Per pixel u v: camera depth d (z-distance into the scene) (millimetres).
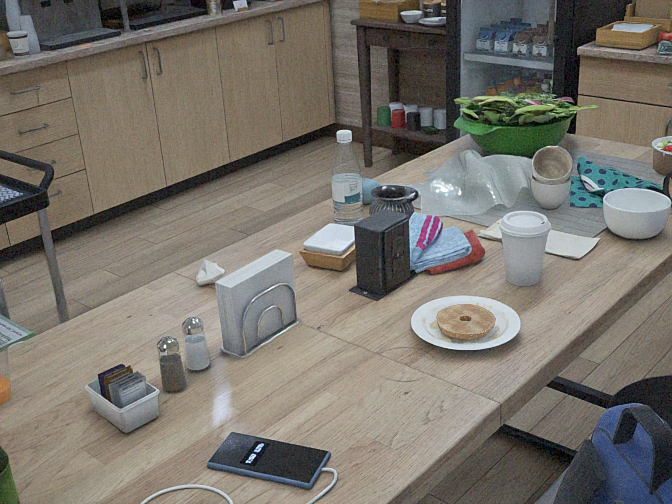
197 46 4564
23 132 3900
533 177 1895
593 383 2940
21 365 1423
